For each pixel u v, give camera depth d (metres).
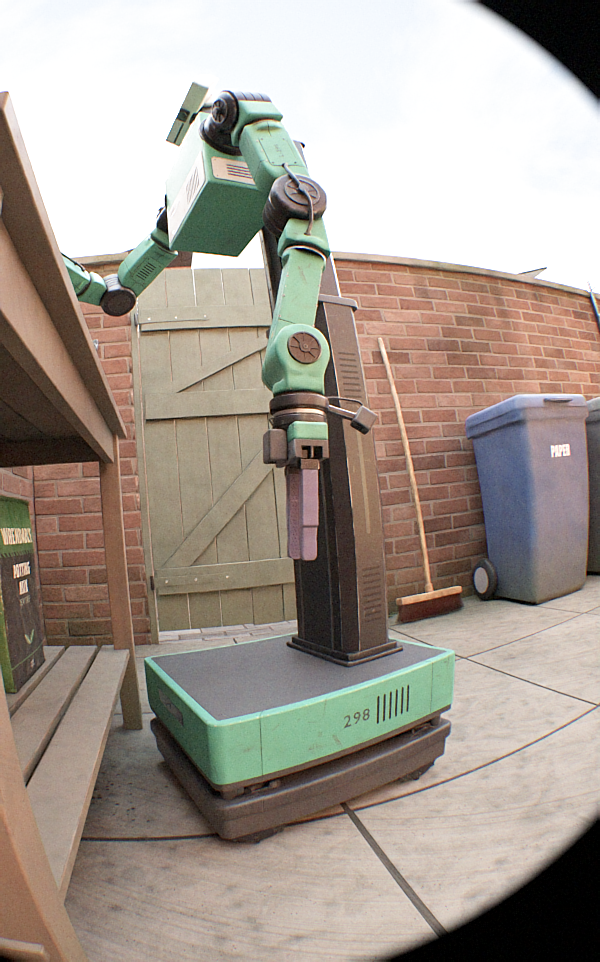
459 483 2.170
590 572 1.866
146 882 0.455
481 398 2.240
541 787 0.473
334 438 0.788
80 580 1.997
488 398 2.244
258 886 0.434
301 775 0.592
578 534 1.607
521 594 1.678
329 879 0.424
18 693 0.742
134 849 0.542
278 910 0.374
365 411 0.558
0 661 0.743
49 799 0.389
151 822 0.627
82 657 1.009
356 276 2.282
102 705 0.697
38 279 0.410
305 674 0.710
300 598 0.880
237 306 2.190
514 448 1.703
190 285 2.214
